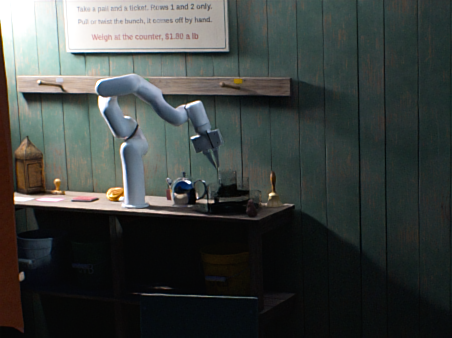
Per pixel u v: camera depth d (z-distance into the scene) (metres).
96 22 5.405
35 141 5.708
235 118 5.204
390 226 4.981
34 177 5.602
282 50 5.041
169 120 5.035
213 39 5.158
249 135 5.191
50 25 5.537
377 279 5.055
